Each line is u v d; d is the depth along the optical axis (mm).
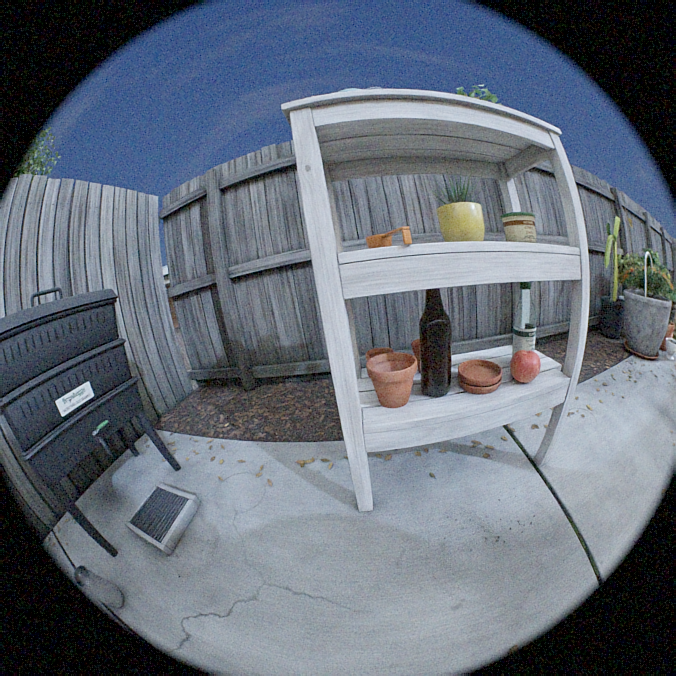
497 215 1061
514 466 490
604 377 613
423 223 1143
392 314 1303
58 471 167
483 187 1019
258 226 1215
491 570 217
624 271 715
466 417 402
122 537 273
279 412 1121
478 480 501
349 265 343
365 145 433
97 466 531
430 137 381
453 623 120
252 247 1256
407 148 454
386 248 330
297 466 725
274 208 1180
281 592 264
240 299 1352
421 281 340
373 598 241
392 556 349
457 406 418
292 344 1399
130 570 168
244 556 361
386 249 331
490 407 391
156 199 1111
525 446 543
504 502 388
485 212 1067
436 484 543
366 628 162
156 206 1127
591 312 1115
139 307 1063
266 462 754
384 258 341
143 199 982
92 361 407
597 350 869
